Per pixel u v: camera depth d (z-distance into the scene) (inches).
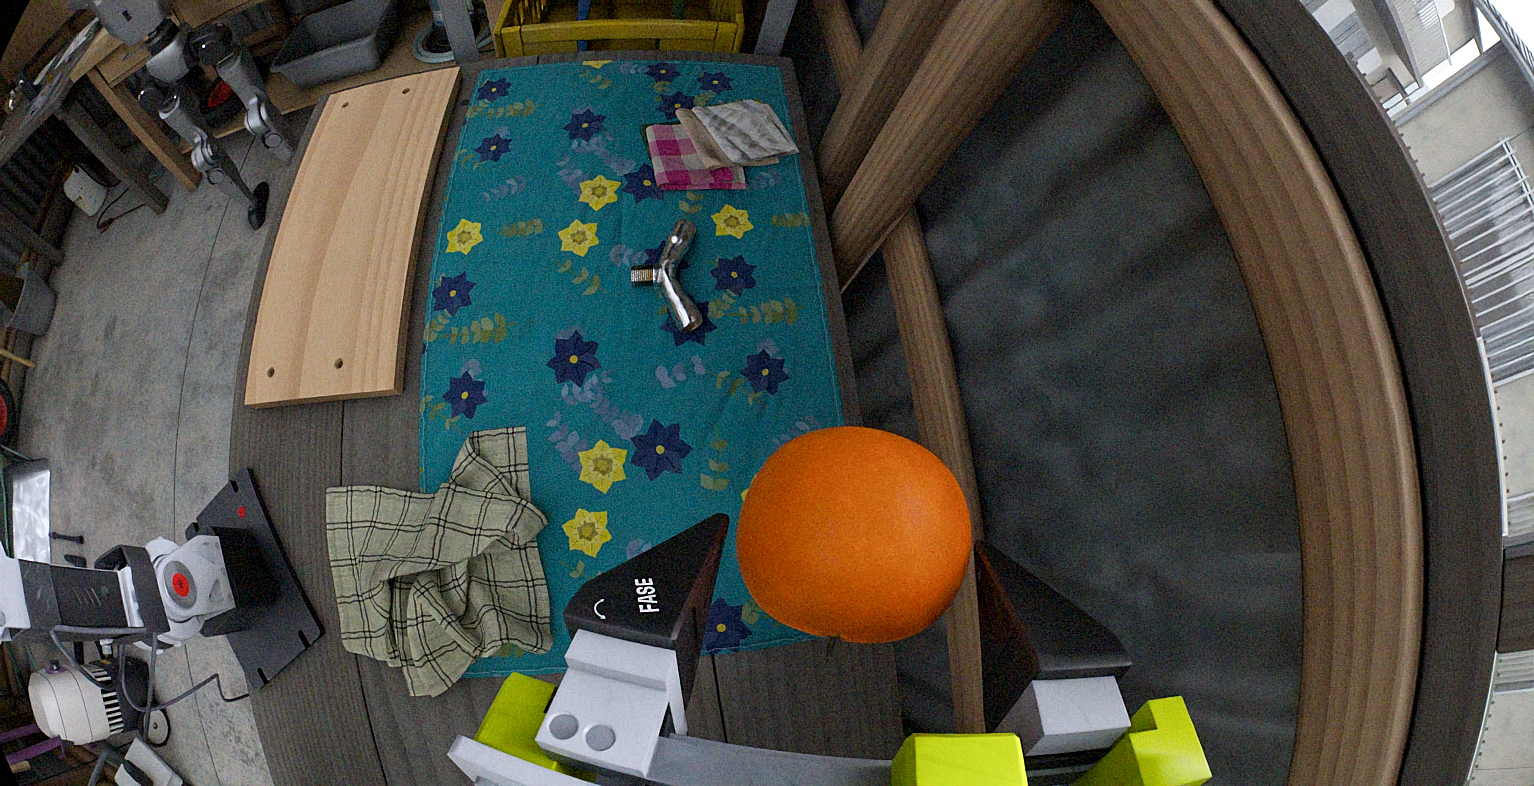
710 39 24.02
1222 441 8.15
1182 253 8.66
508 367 15.77
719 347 17.77
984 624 5.04
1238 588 7.63
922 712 21.37
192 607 6.95
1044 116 11.78
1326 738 3.12
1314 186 3.66
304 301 13.47
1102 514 11.94
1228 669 7.27
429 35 44.41
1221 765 6.83
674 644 3.86
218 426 34.10
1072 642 3.87
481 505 13.82
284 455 12.72
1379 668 2.67
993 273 15.24
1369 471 3.31
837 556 4.91
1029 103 12.95
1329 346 3.86
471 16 43.43
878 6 20.34
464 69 18.05
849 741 15.44
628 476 15.97
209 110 30.91
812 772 3.24
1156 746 2.87
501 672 13.34
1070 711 3.33
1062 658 3.67
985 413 17.03
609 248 17.66
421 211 15.73
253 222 38.52
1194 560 8.58
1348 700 2.99
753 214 19.44
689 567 4.85
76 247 24.74
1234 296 7.67
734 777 3.17
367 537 12.74
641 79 19.96
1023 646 3.97
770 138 20.33
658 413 16.70
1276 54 4.24
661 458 16.37
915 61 14.98
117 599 4.20
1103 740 3.23
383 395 14.30
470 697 12.84
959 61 11.13
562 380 16.15
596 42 30.51
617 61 19.96
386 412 14.29
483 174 17.10
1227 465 8.25
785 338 18.46
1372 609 3.00
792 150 20.64
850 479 5.20
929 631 20.88
